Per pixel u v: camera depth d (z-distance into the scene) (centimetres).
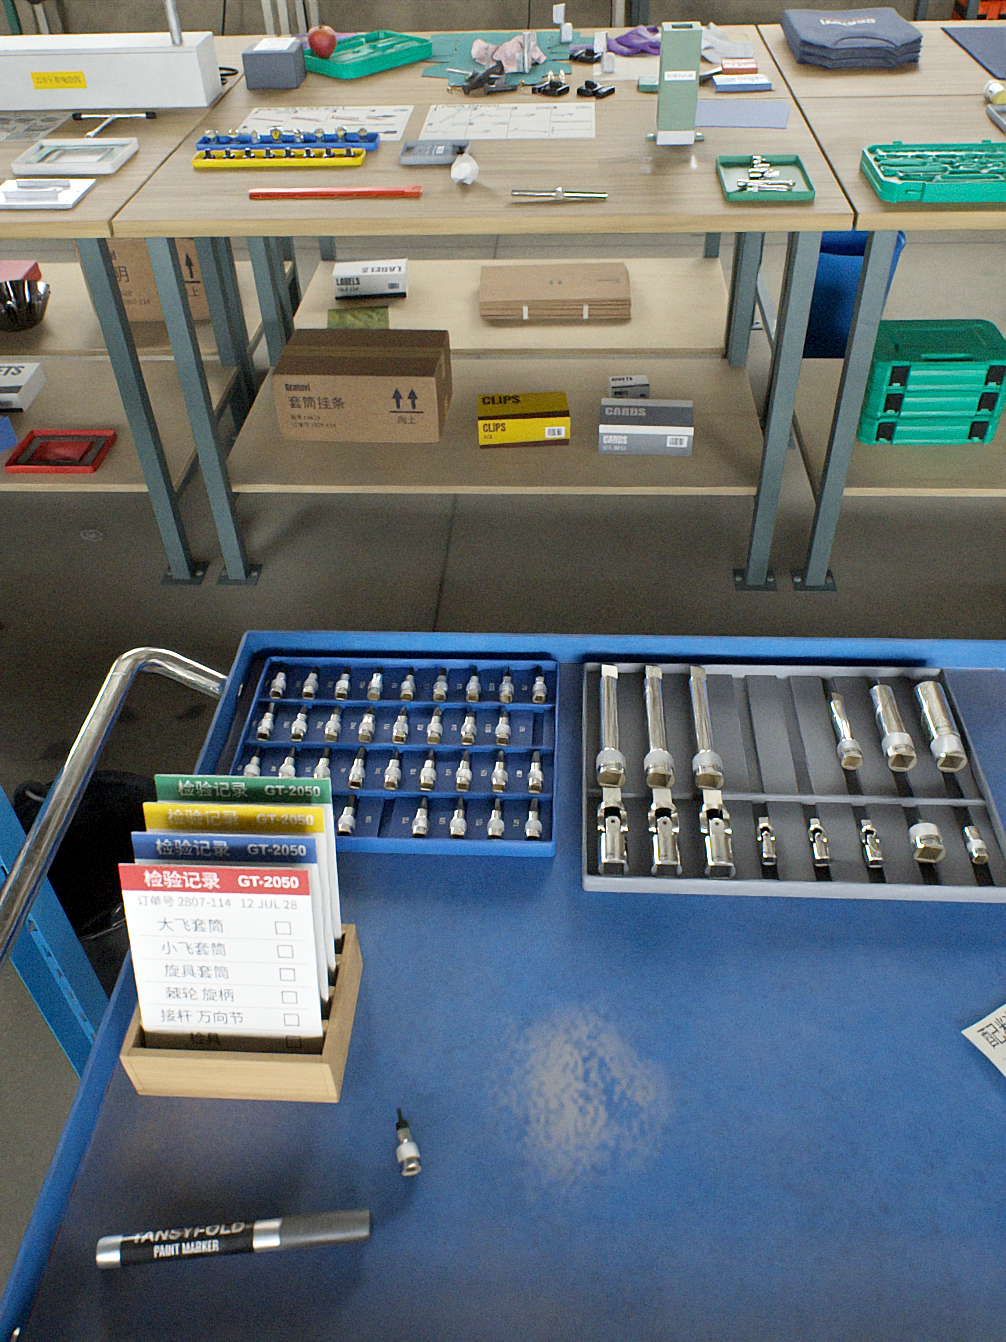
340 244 391.7
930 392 225.9
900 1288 55.3
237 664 88.9
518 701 87.8
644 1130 61.8
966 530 247.1
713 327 280.8
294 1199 59.5
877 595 230.3
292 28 494.1
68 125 231.0
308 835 62.4
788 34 262.6
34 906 116.4
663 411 234.2
